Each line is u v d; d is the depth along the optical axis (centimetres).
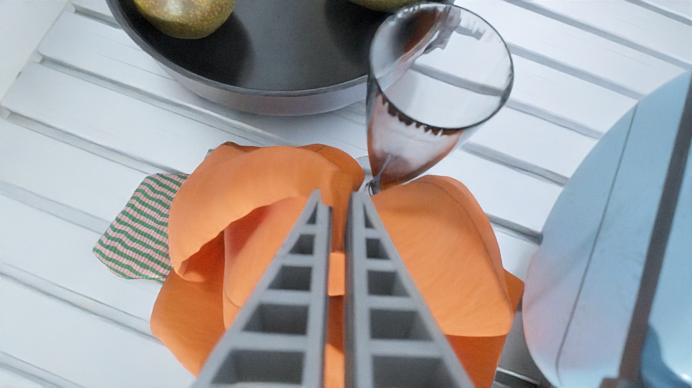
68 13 33.1
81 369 26.1
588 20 36.5
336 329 25.9
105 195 29.2
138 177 29.8
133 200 28.4
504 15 35.9
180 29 27.5
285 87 31.7
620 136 11.7
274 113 28.8
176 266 22.6
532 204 31.3
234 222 23.7
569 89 34.3
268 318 8.5
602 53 35.6
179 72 25.5
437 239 15.6
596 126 33.6
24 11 29.8
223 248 27.2
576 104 34.0
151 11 26.4
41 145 29.9
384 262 9.3
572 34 35.9
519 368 28.0
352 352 7.5
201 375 6.8
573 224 11.9
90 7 33.4
